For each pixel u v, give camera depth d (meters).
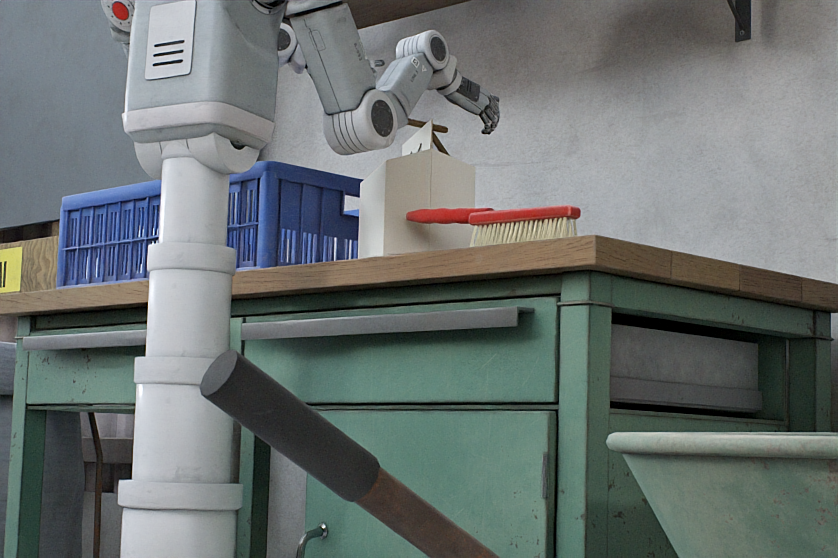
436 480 1.924
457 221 2.043
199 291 1.963
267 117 2.027
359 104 2.026
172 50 1.992
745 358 2.143
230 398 0.961
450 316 1.905
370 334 2.055
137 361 1.972
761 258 2.385
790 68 2.382
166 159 2.008
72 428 3.146
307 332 2.096
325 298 2.146
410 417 1.968
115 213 2.686
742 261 2.409
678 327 2.336
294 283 2.137
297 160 3.217
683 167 2.508
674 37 2.548
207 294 1.968
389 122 2.061
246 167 2.013
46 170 3.757
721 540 1.180
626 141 2.598
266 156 3.293
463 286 1.958
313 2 1.974
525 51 2.785
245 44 1.991
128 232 2.652
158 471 1.927
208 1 1.974
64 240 2.785
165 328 1.959
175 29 1.995
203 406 1.942
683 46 2.533
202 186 1.988
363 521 2.010
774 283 2.037
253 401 0.966
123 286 2.437
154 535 1.908
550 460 1.801
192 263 1.961
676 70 2.539
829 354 2.189
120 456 3.481
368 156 3.060
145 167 2.041
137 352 2.438
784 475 1.118
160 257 1.972
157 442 1.933
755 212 2.401
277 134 3.274
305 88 3.223
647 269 1.832
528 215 1.956
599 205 2.626
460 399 1.925
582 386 1.790
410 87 2.136
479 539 1.862
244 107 1.986
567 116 2.698
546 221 1.945
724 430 2.064
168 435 1.930
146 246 2.596
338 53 1.999
